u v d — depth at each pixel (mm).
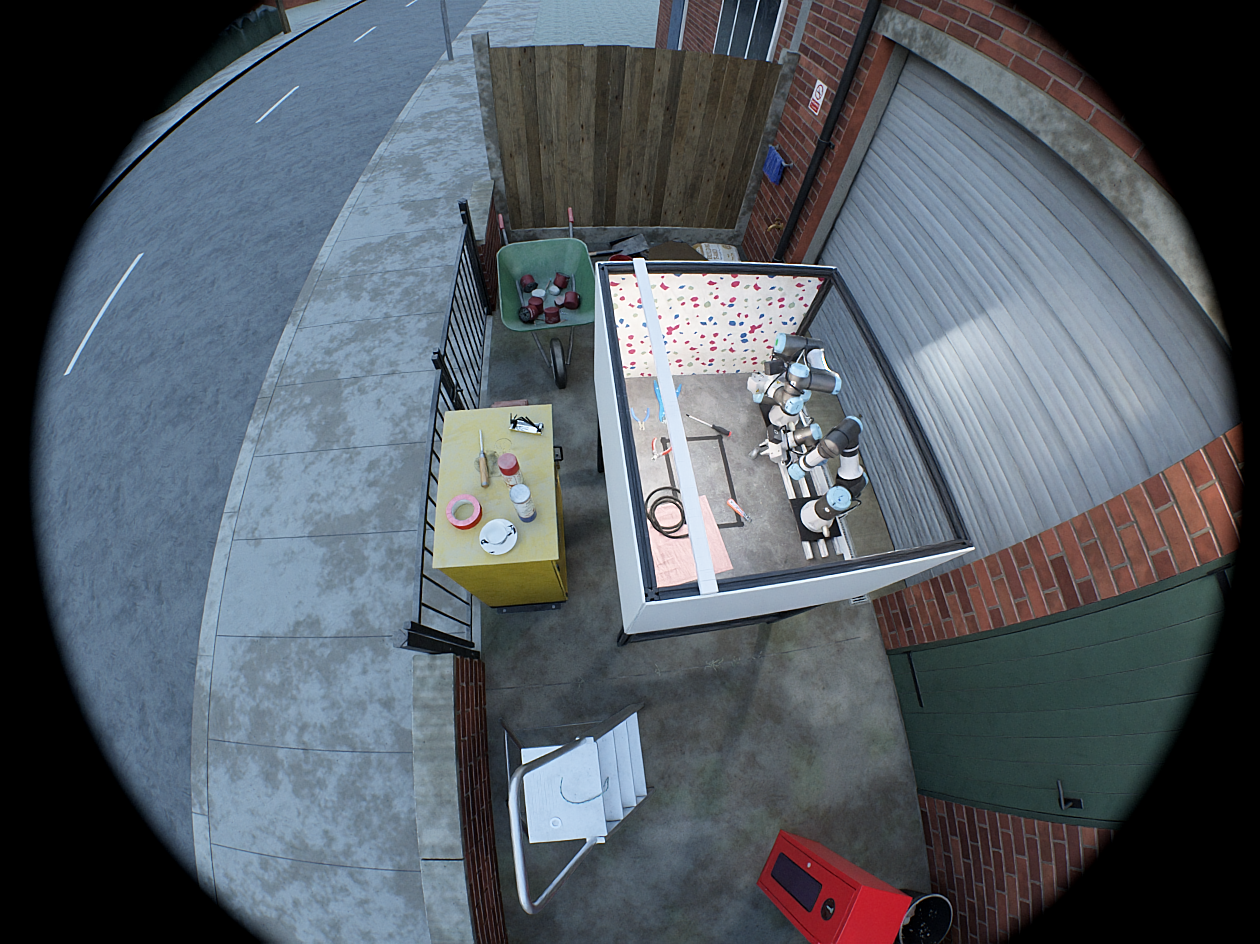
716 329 1724
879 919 1055
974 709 1599
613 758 1455
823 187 2476
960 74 1269
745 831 1803
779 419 1819
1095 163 880
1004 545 1716
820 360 1462
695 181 3252
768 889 1576
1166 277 863
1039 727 1252
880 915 1062
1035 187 1278
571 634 2194
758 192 3353
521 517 1451
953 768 1674
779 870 1595
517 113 2595
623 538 1178
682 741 1993
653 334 1210
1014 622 1428
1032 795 1213
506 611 2212
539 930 1513
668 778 1906
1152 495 898
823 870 1347
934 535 2197
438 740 1374
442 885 1139
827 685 2162
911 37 1432
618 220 3516
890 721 2082
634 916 1582
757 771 1943
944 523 2122
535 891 1604
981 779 1494
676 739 1996
